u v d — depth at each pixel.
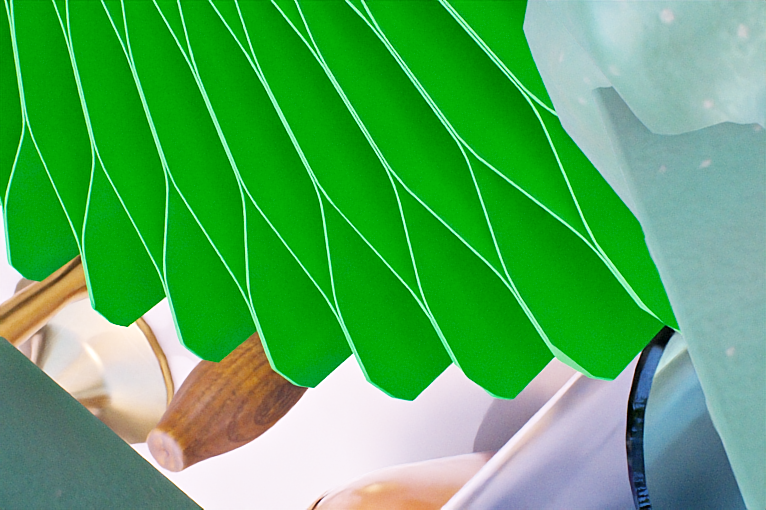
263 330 0.210
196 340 0.221
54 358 0.739
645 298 0.176
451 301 0.195
